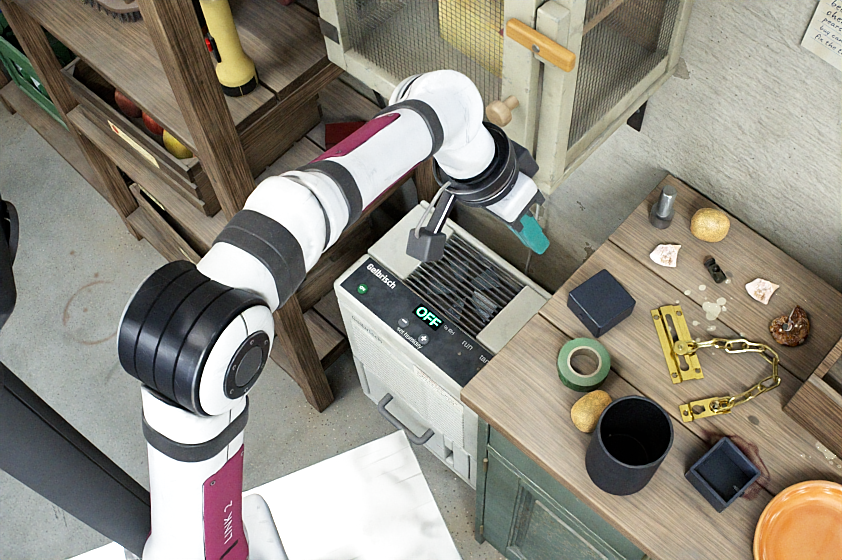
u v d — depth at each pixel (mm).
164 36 903
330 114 1651
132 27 1272
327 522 978
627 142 1214
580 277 1081
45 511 1806
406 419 1735
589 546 1169
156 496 518
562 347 1036
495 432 1098
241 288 459
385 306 1406
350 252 1860
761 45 907
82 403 1930
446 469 1811
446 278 1481
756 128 1003
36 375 1971
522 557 1542
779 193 1050
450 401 1405
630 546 1022
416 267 1442
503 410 1001
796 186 1018
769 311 1042
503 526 1451
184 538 529
